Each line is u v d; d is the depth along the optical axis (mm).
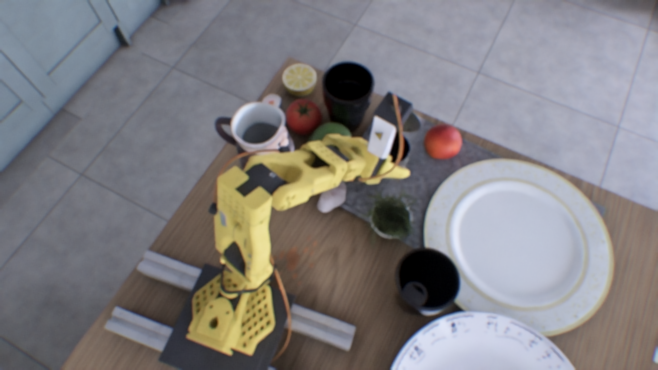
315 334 587
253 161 428
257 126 669
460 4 2120
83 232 1649
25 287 1564
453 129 694
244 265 488
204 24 2079
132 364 602
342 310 630
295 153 489
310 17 2093
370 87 686
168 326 622
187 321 589
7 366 1455
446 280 579
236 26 2072
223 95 1907
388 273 651
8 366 1455
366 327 620
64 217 1675
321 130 693
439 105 1876
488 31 2048
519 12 2096
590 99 1883
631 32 2038
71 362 603
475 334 596
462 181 691
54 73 1707
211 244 672
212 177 720
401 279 620
